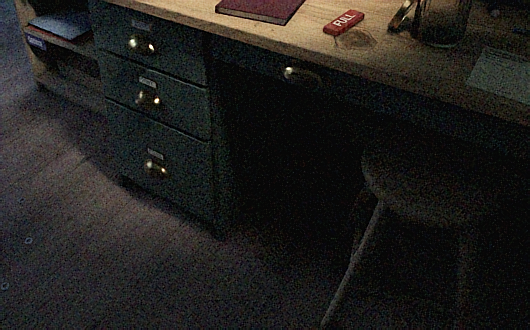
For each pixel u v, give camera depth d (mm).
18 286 1231
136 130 1322
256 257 1299
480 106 703
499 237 1299
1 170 1627
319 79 864
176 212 1447
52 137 1775
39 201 1501
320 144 1691
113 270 1276
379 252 1291
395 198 899
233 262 1288
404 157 999
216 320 1141
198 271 1267
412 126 1082
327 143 1694
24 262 1299
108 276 1260
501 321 1097
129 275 1261
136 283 1239
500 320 1099
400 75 761
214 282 1236
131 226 1406
